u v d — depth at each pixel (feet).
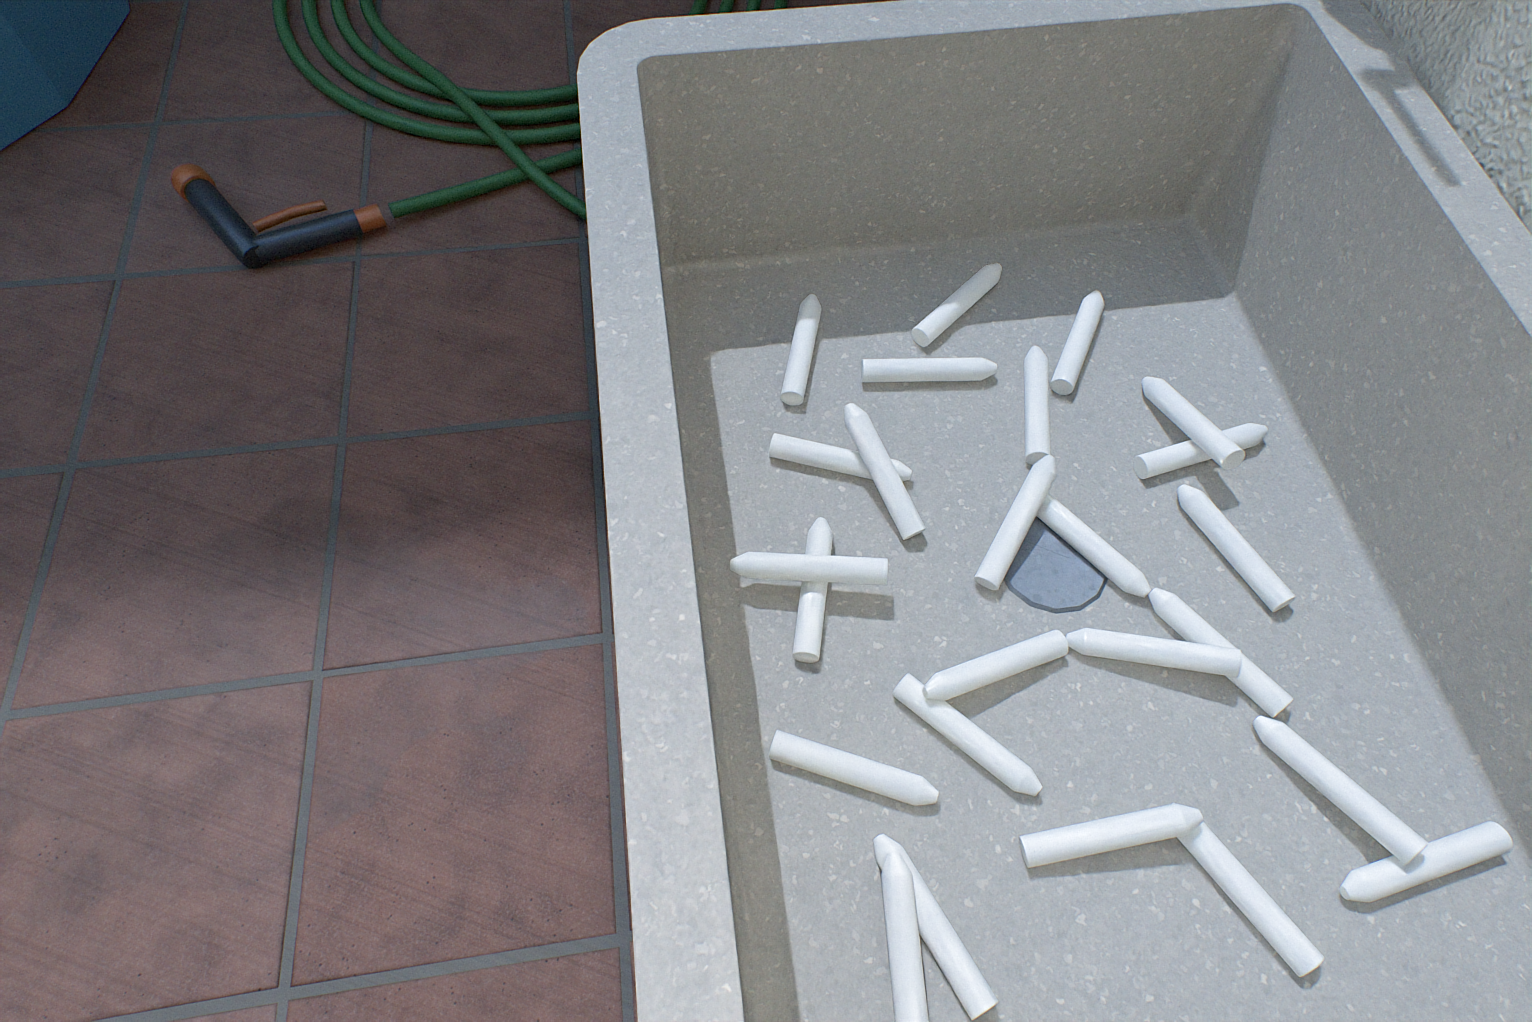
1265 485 1.831
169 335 3.435
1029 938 1.430
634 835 1.016
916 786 1.492
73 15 4.007
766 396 1.918
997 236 2.140
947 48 1.737
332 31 4.305
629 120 1.580
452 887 2.537
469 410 3.300
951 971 1.370
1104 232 2.158
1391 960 1.427
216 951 2.457
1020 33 1.734
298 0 4.406
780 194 1.962
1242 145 1.980
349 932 2.480
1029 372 1.910
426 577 2.980
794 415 1.895
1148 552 1.755
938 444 1.866
